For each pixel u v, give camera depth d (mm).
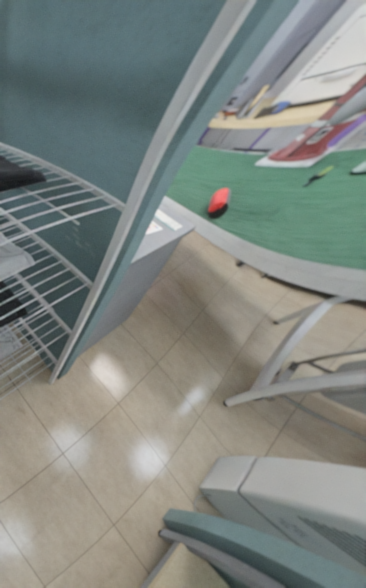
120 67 326
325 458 1041
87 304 686
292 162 1120
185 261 1857
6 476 1051
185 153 338
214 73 267
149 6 291
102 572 828
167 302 1579
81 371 1305
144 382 1270
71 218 377
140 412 1186
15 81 487
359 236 749
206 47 238
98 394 1239
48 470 1062
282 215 868
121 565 836
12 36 448
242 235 794
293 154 1126
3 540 915
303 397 1206
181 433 1118
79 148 461
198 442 1087
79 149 463
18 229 888
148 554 849
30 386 1263
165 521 896
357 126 1884
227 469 901
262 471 772
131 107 334
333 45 1487
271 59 1621
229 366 1318
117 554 861
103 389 1253
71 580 820
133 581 802
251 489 743
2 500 999
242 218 868
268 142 2077
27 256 664
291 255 717
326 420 978
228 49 258
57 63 395
